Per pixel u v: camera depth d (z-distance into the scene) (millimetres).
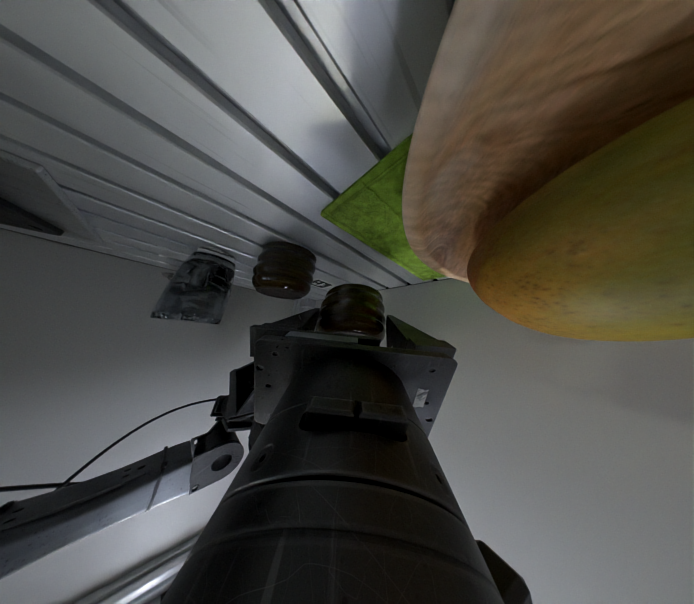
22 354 267
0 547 142
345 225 183
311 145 112
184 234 236
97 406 307
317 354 87
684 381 144
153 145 121
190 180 148
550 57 57
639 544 136
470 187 103
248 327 495
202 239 246
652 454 143
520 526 175
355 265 285
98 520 173
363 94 87
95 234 249
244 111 105
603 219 58
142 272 365
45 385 277
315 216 178
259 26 70
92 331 313
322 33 71
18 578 245
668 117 56
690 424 137
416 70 78
